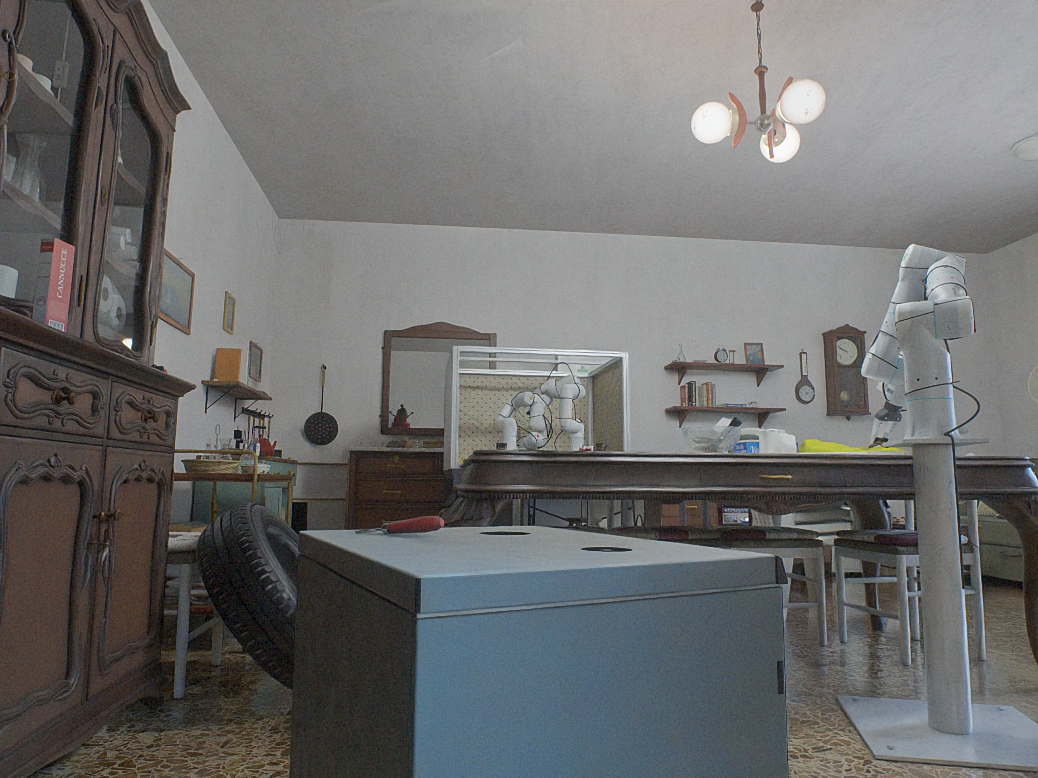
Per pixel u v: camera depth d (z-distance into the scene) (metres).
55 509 1.482
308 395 5.137
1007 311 5.683
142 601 1.938
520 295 5.418
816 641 3.033
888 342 2.376
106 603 1.696
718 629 0.717
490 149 4.167
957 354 5.759
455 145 4.120
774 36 3.066
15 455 1.320
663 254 5.595
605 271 5.521
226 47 3.178
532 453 2.227
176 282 3.250
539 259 5.476
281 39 3.121
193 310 3.515
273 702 2.141
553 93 3.554
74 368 1.542
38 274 1.467
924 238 5.572
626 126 3.879
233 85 3.491
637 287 5.532
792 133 2.803
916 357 2.014
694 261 5.615
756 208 5.017
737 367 5.358
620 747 0.646
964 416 5.688
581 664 0.638
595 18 2.966
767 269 5.676
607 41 3.123
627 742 0.650
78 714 1.568
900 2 2.824
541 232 5.508
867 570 3.270
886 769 1.658
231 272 4.133
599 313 5.467
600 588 0.656
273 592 2.012
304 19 2.983
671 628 0.689
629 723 0.654
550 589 0.631
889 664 2.638
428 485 4.640
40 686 1.430
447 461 4.120
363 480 4.595
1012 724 1.922
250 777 1.593
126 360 1.692
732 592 0.732
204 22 2.999
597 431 4.628
